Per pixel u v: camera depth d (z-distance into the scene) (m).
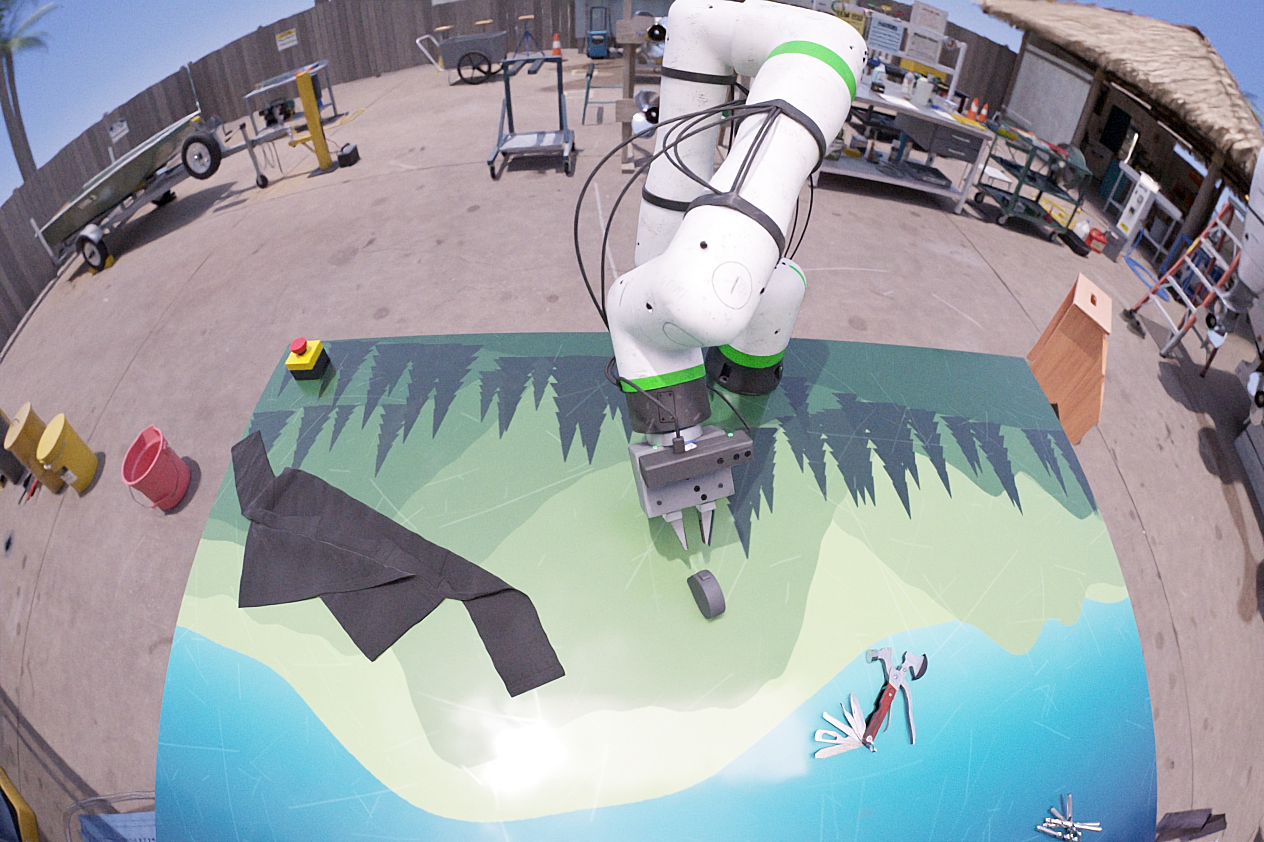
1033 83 5.353
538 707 0.564
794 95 0.432
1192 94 1.839
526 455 0.806
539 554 0.700
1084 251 3.263
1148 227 4.922
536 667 0.596
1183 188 5.444
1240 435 1.798
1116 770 0.394
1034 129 5.786
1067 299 1.829
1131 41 2.646
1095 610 0.604
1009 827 0.398
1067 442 0.856
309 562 0.652
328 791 0.448
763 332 0.786
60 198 2.866
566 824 0.467
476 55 4.849
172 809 0.338
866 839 0.437
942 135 2.729
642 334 0.511
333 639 0.590
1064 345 1.678
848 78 0.450
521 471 0.787
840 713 0.557
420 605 0.636
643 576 0.685
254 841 0.362
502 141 3.125
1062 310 1.884
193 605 0.577
